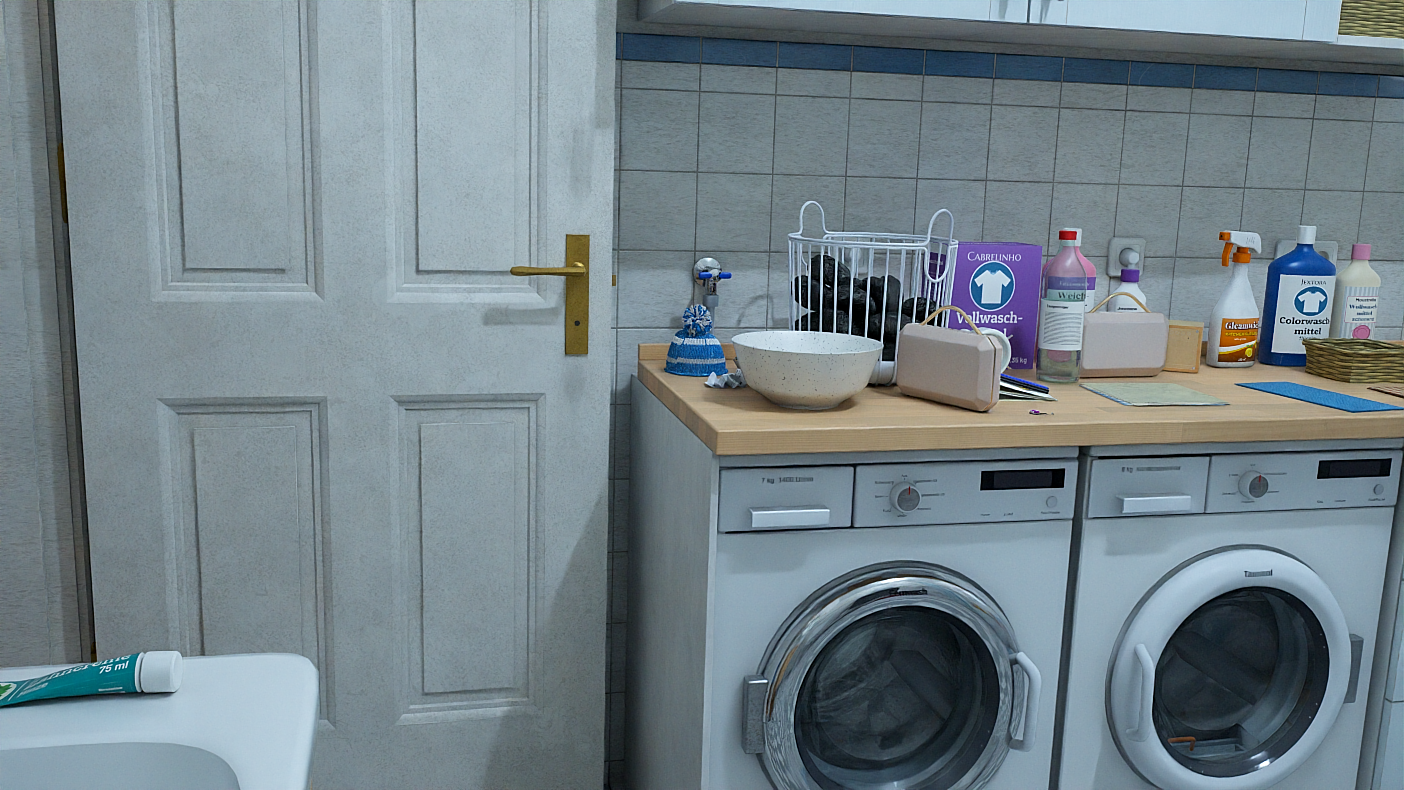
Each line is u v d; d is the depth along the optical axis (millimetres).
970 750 2026
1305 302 2511
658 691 2224
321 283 2102
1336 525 2144
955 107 2495
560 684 2338
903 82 2459
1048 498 1994
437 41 2078
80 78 1957
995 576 2006
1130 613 2089
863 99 2447
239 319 2081
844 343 2073
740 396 2036
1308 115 2685
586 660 2341
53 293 2047
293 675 1035
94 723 939
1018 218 2572
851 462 1907
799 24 2275
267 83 2029
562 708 2348
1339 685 2151
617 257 2393
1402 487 2166
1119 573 2059
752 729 1922
